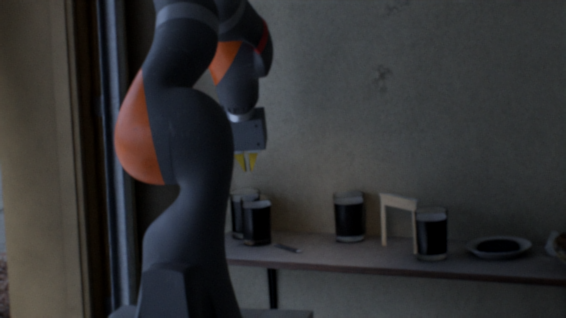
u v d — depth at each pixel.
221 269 3.428
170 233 3.387
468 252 3.992
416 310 4.193
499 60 4.005
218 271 3.419
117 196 4.275
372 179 4.190
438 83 4.078
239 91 3.969
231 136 3.405
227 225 4.382
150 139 3.355
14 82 4.272
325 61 4.195
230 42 3.913
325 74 4.200
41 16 4.208
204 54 3.486
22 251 4.340
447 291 4.150
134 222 4.451
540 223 4.023
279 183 4.300
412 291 4.190
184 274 3.335
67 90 4.196
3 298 7.892
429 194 4.132
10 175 4.320
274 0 4.229
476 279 3.812
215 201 3.386
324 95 4.210
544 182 4.003
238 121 4.025
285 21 4.225
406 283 4.193
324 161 4.238
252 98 3.994
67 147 4.221
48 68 4.223
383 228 4.092
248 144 4.058
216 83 3.982
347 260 3.985
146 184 4.467
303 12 4.200
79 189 4.233
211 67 3.957
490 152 4.049
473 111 4.051
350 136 4.197
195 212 3.375
